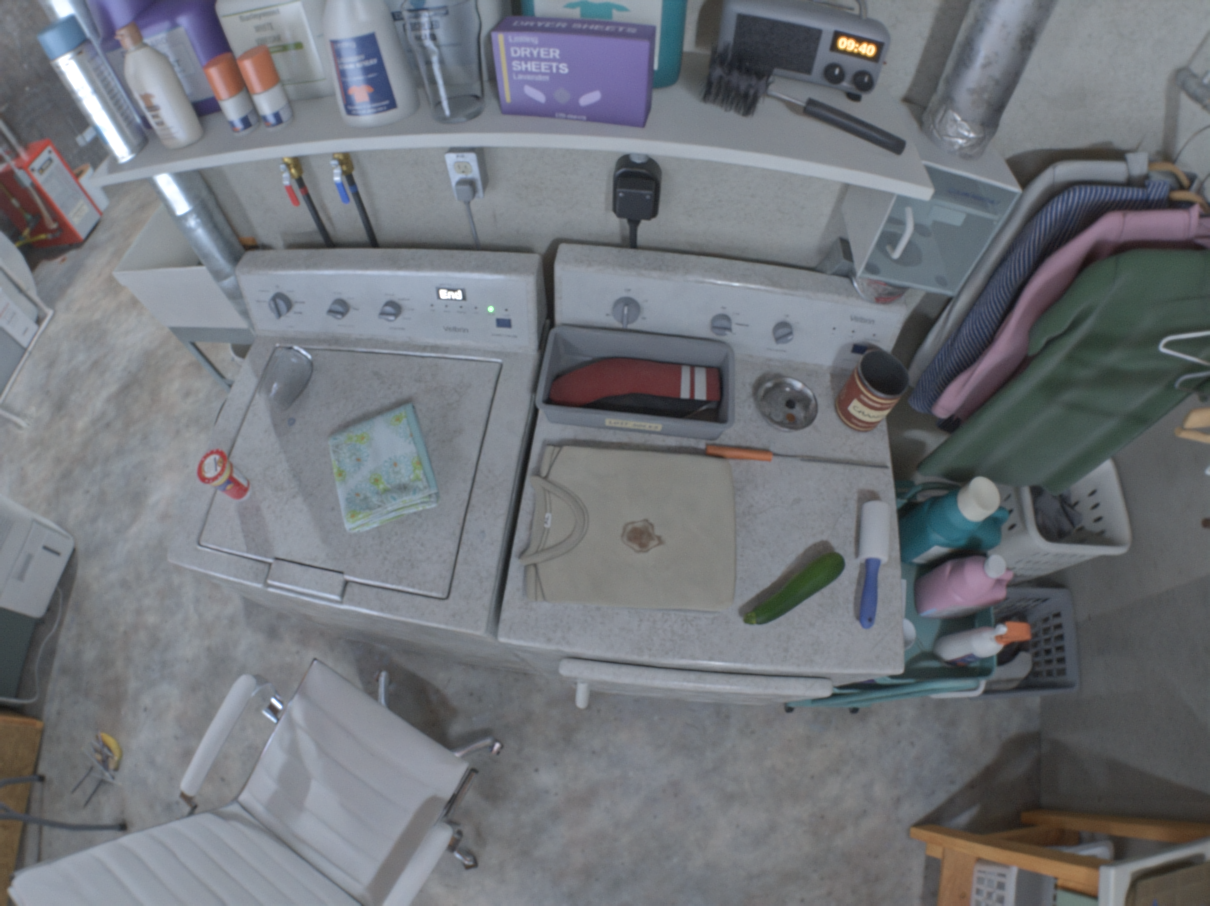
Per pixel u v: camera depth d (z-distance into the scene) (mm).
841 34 547
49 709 1485
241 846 892
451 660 1697
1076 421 802
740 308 1020
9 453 2028
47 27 422
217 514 953
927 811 1426
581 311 1068
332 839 1026
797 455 1013
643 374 1050
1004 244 754
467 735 1587
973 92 556
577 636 867
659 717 1619
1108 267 527
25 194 2298
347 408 1061
